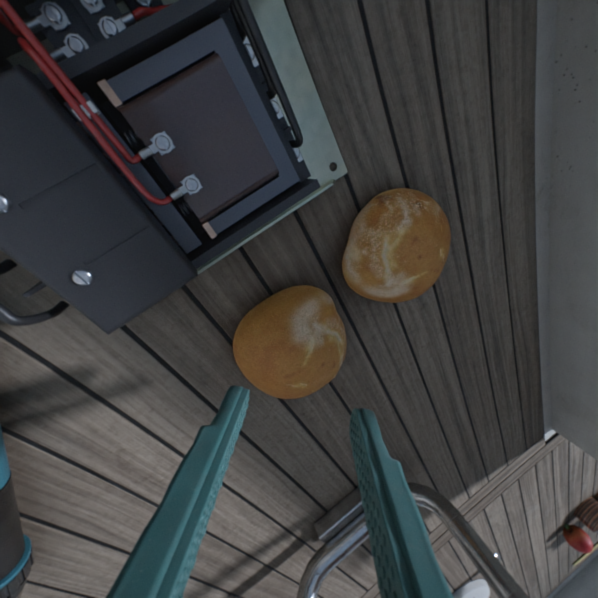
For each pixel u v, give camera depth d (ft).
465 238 1.012
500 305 1.233
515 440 1.815
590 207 1.033
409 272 0.706
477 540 1.072
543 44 0.860
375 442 0.422
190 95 0.417
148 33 0.380
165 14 0.379
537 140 0.990
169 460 0.874
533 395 1.677
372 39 0.662
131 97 0.417
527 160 0.980
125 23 0.411
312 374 0.699
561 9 0.827
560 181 1.061
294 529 1.261
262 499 1.108
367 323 0.978
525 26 0.795
